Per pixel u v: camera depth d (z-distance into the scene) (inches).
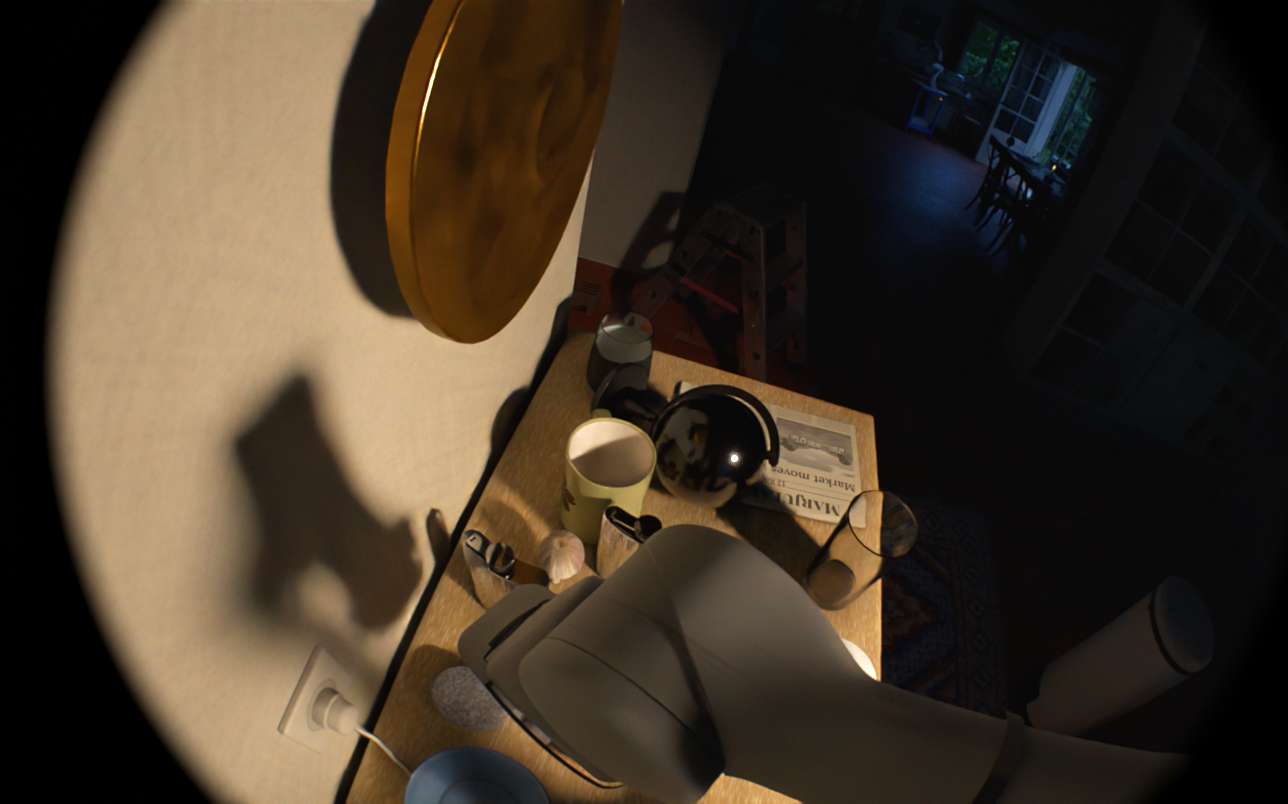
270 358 9.35
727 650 5.13
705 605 5.46
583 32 12.74
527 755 17.53
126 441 5.51
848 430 34.73
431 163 8.63
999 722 4.19
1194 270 82.08
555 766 17.47
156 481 6.32
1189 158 71.46
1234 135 61.56
